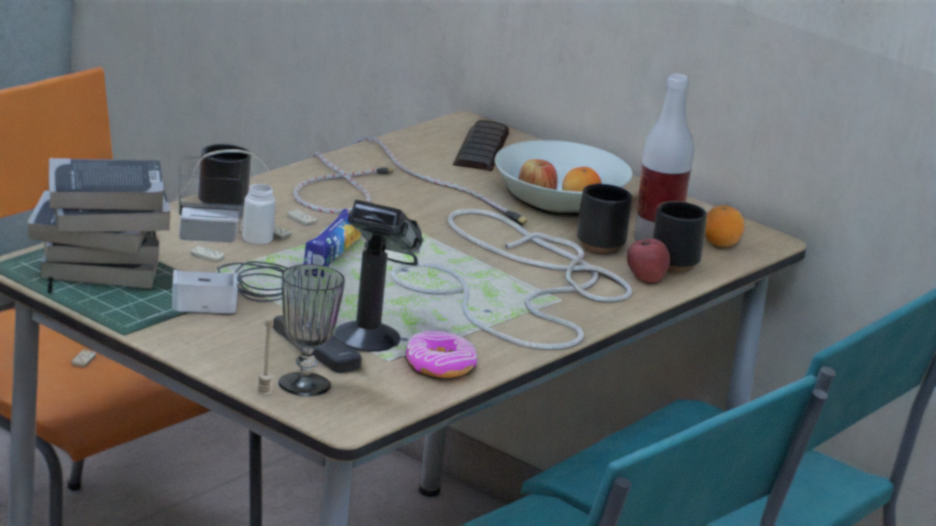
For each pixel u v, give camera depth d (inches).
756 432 143.32
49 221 154.26
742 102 174.46
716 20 174.18
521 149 177.23
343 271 160.71
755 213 176.00
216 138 207.78
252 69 203.29
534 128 186.54
